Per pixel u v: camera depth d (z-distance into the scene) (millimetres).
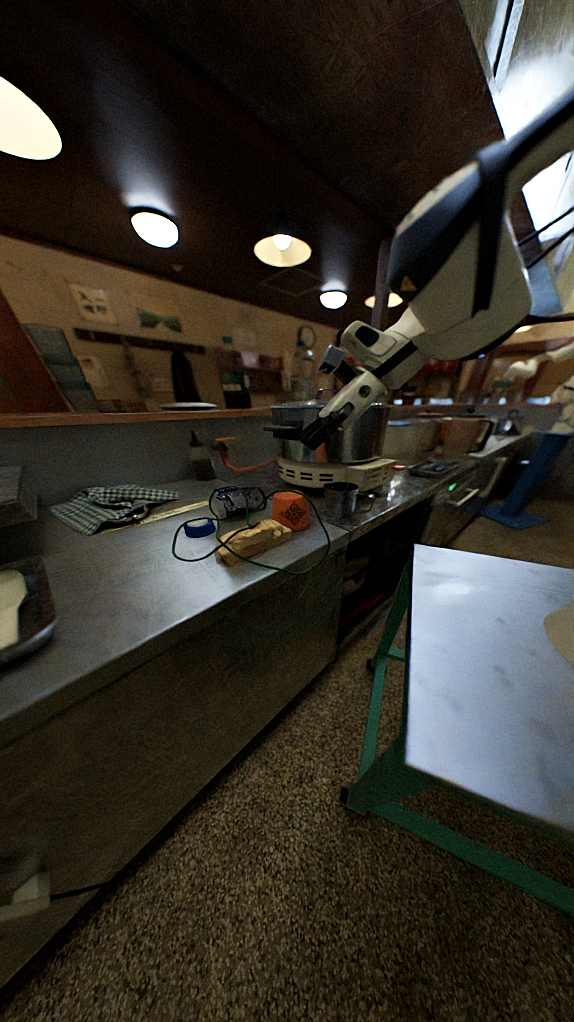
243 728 532
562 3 529
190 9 392
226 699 422
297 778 610
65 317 1866
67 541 429
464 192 191
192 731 392
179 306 2286
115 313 2032
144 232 1480
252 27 411
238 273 2086
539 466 1680
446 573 412
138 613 280
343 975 400
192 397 2669
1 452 504
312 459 574
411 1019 371
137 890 471
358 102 515
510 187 190
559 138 171
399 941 425
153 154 1087
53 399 2008
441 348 306
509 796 179
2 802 221
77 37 739
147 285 2086
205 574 343
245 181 1223
